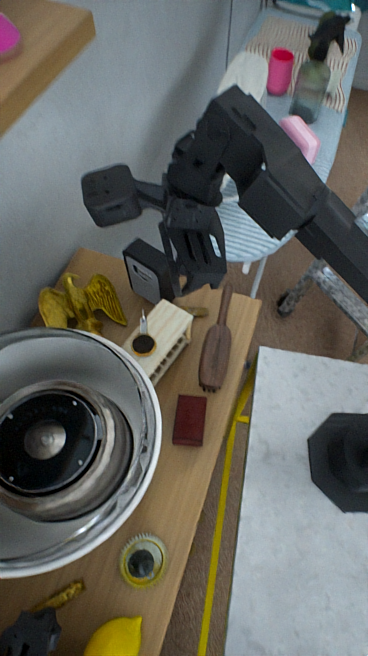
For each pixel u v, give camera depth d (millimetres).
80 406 413
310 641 585
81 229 760
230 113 263
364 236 324
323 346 1657
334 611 607
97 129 707
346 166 2235
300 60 1036
